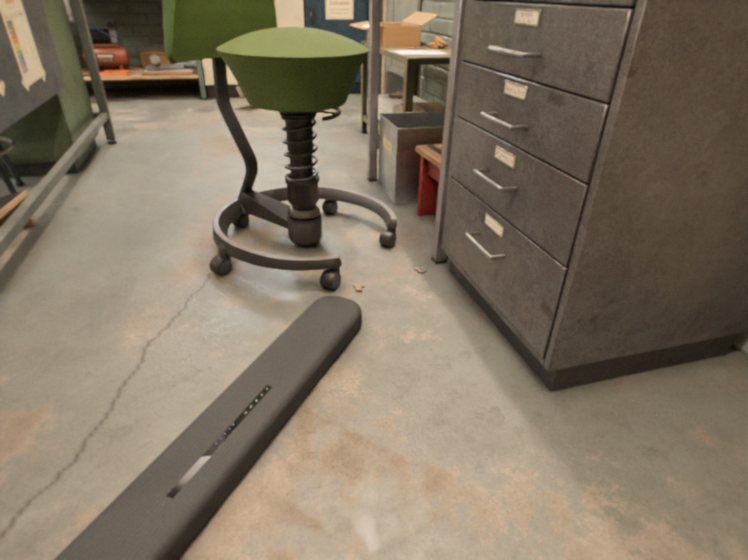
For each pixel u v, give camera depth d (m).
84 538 0.675
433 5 2.520
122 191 1.949
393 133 1.801
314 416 0.947
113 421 0.925
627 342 0.992
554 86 0.833
